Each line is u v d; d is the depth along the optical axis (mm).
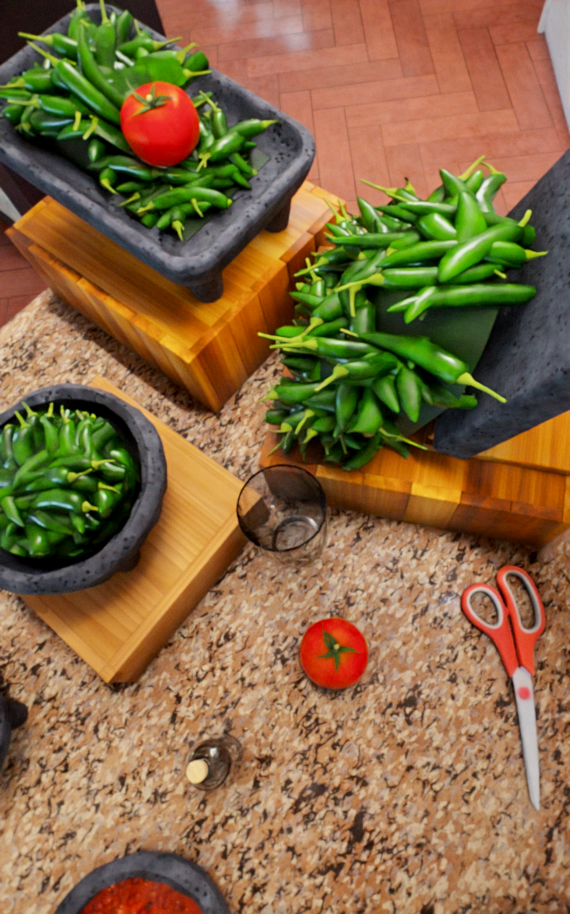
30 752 551
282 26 2402
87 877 430
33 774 544
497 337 434
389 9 2384
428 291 392
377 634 566
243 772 529
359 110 2161
